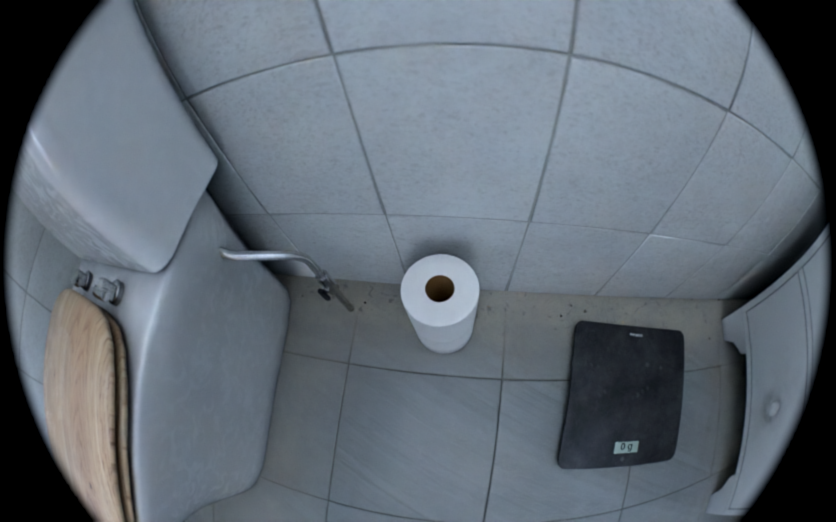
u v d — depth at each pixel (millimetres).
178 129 236
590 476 438
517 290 629
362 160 353
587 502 411
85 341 178
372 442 531
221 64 224
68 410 135
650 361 501
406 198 409
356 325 646
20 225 172
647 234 389
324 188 408
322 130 313
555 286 591
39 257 263
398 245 525
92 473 104
